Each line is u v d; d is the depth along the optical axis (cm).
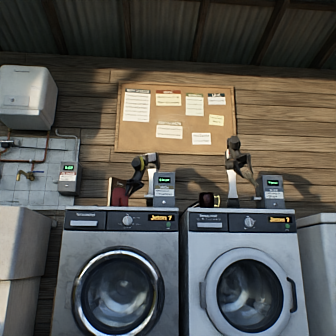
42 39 263.3
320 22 250.5
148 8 237.9
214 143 238.9
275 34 259.8
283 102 257.0
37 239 174.9
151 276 144.5
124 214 156.4
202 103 248.7
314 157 243.7
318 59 272.4
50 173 221.4
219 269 147.8
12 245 147.8
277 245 158.4
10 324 148.9
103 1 231.0
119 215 156.0
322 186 236.8
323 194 234.9
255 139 244.3
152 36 260.8
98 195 220.4
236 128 245.9
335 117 256.7
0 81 207.4
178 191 226.2
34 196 215.5
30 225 163.6
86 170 225.4
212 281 145.9
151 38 263.2
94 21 248.6
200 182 229.8
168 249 153.3
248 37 262.7
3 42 267.2
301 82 264.6
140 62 261.9
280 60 289.5
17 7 235.7
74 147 228.9
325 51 261.7
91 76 249.4
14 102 203.0
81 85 246.3
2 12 238.7
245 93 256.6
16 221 151.2
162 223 156.6
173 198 168.9
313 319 168.0
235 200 203.2
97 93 245.3
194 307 146.1
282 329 142.7
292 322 147.7
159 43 268.5
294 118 253.2
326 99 261.4
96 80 248.7
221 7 235.8
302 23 251.1
